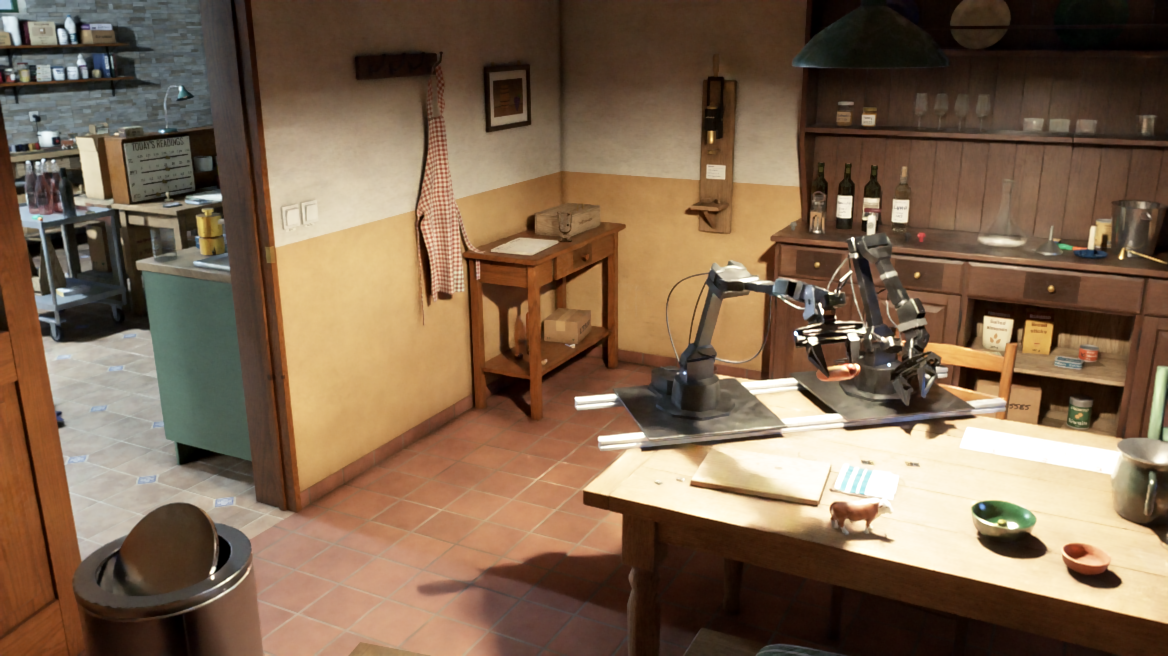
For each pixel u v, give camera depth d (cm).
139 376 535.8
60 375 538.6
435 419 460.1
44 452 277.6
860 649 296.2
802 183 464.7
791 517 217.8
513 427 462.9
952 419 270.9
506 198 491.6
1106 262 386.6
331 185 377.7
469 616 314.6
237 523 375.3
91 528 372.5
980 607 201.7
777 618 312.0
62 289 619.0
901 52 204.6
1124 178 411.2
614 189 526.9
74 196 662.1
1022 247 413.7
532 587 330.5
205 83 1018.0
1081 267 385.9
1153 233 389.2
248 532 368.5
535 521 374.7
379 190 403.5
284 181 355.6
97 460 431.4
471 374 483.6
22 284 266.1
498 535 364.6
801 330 213.8
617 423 466.5
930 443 255.6
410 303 432.0
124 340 598.4
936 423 268.3
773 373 460.8
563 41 518.3
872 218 429.4
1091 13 399.5
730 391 282.9
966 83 429.9
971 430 263.0
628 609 243.7
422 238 433.7
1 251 258.8
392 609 318.7
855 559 203.9
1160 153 402.9
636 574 239.8
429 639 302.9
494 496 394.9
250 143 343.4
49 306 586.8
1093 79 407.1
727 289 242.9
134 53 939.4
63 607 288.7
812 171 470.7
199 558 220.7
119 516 381.5
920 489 230.4
